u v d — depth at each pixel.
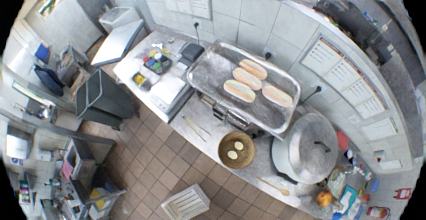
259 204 1.315
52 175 0.535
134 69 1.034
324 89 0.590
